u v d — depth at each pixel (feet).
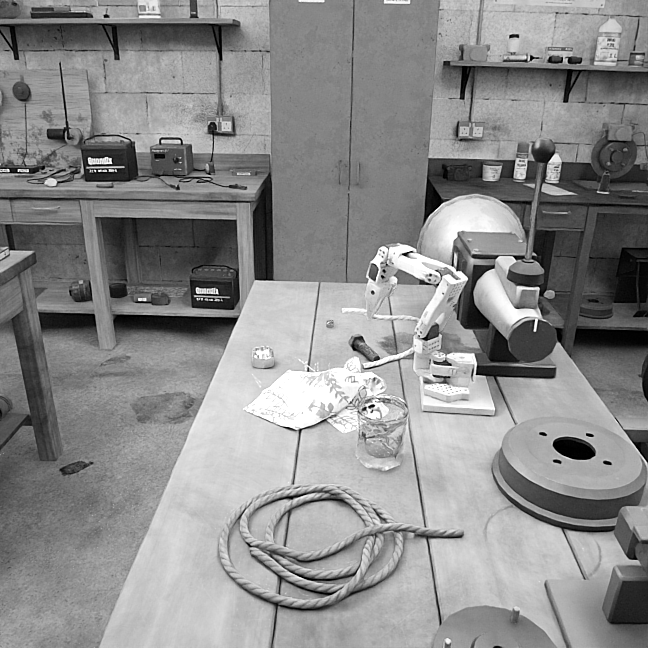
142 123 11.648
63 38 11.098
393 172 10.394
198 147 11.796
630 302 11.942
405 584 2.596
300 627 2.386
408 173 10.392
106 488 7.542
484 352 4.723
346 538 2.783
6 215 10.268
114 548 6.610
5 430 7.370
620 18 10.672
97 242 10.371
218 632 2.356
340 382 3.782
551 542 2.836
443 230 5.267
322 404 3.746
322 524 2.931
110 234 12.523
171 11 10.874
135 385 9.951
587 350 11.467
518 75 11.105
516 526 2.935
